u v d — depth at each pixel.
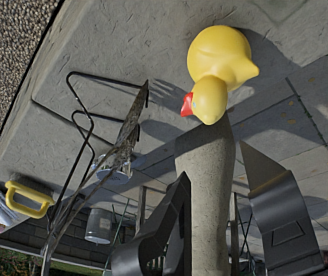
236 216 2.271
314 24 0.262
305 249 0.076
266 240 0.088
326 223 3.203
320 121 1.396
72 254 3.089
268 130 1.508
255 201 0.093
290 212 0.086
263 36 0.283
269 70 0.324
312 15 0.253
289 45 0.289
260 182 0.110
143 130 0.461
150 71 0.342
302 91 1.211
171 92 0.374
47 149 0.547
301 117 1.381
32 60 1.086
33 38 0.914
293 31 0.273
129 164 0.543
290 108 1.325
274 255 0.082
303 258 0.075
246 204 2.634
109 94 0.385
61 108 0.421
